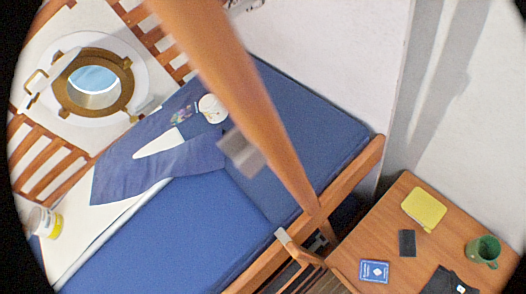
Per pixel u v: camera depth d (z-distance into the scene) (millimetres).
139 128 897
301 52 661
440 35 411
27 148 788
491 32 329
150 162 791
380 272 719
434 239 734
